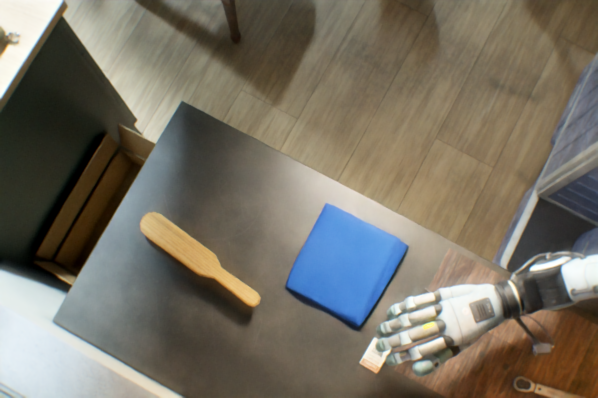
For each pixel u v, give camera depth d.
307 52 2.449
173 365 1.396
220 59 2.445
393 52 2.449
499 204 2.361
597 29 2.465
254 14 2.472
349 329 1.408
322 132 2.402
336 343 1.403
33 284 1.848
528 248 2.153
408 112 2.413
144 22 2.468
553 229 2.163
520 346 1.401
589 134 1.854
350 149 2.392
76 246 2.264
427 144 2.395
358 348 1.401
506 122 2.408
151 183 1.456
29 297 1.577
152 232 1.405
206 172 1.460
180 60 2.444
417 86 2.429
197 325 1.409
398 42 2.455
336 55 2.447
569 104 2.313
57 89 1.703
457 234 2.344
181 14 2.473
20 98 1.564
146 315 1.412
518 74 2.436
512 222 2.286
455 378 1.390
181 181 1.457
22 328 1.278
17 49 1.505
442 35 2.460
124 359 1.397
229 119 2.409
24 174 1.761
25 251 1.992
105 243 1.436
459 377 1.391
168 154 1.467
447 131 2.402
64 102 1.771
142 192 1.453
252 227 1.441
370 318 1.411
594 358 1.396
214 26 2.465
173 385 1.389
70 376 1.264
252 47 2.452
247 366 1.396
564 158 2.001
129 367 1.391
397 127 2.405
